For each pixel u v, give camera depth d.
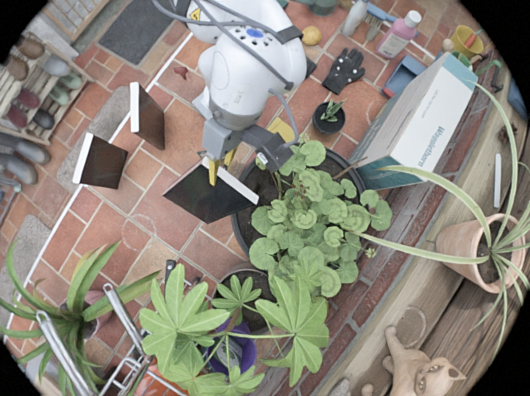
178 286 0.328
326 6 0.826
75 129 1.489
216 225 0.851
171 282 0.331
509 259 0.387
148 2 1.513
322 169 0.716
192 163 0.858
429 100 0.523
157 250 0.848
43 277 0.842
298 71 0.301
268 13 0.298
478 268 0.385
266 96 0.310
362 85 0.870
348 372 0.482
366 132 0.851
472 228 0.390
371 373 0.481
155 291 0.345
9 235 1.463
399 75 0.869
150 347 0.324
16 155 1.482
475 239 0.366
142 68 1.503
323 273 0.577
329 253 0.616
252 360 0.527
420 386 0.322
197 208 0.611
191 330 0.303
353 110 0.867
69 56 1.457
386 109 0.780
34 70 1.244
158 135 0.800
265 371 0.827
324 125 0.796
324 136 0.863
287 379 0.674
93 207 0.852
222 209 0.577
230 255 0.848
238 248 0.848
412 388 0.345
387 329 0.476
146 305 0.842
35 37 1.117
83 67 1.503
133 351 0.683
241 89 0.280
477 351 0.359
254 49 0.254
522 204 0.437
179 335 0.352
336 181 0.711
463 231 0.410
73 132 1.489
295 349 0.303
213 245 0.849
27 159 1.481
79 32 1.435
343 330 0.600
